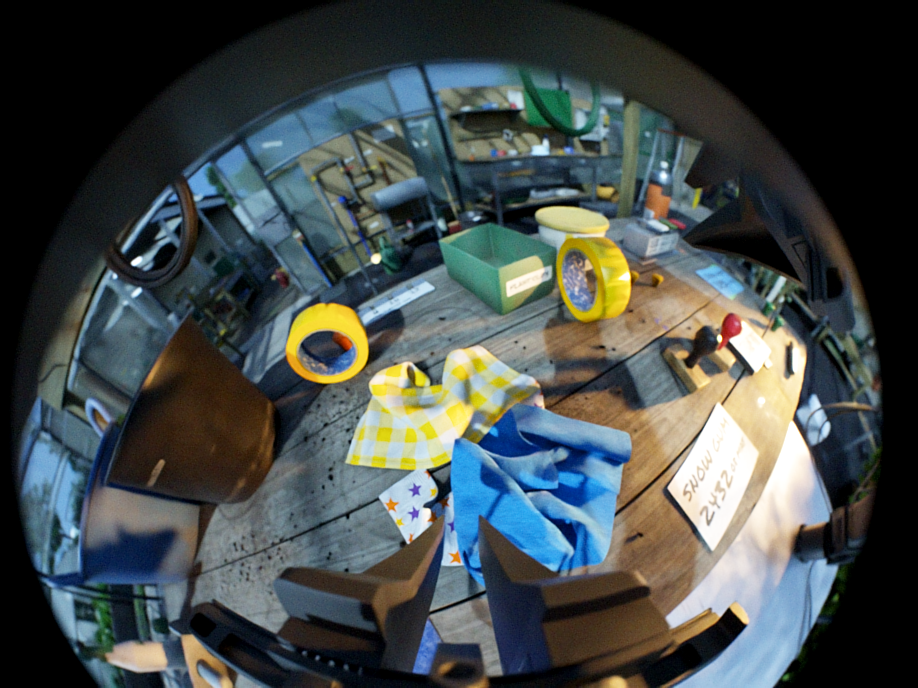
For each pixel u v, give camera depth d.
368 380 0.306
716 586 0.119
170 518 0.215
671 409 0.185
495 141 1.583
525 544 0.150
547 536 0.146
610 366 0.228
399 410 0.228
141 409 0.103
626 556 0.144
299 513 0.240
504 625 0.058
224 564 0.230
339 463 0.258
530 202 2.014
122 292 0.882
